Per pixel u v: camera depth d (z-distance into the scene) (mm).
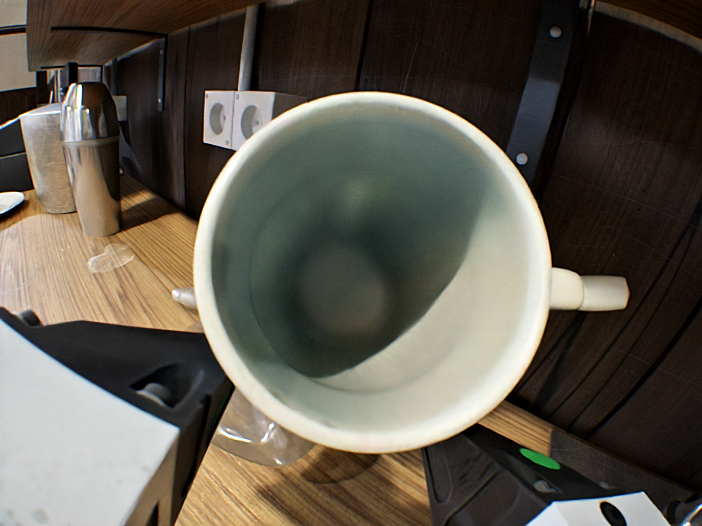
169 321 256
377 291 177
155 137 542
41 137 325
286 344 103
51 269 275
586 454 179
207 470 149
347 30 236
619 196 158
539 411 240
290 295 167
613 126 146
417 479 166
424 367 81
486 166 57
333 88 268
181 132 465
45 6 159
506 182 55
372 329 171
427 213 98
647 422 172
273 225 94
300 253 163
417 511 146
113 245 352
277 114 265
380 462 176
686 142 116
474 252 77
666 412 159
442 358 75
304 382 63
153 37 371
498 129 197
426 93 219
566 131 168
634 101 131
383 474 168
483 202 65
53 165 358
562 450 184
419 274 133
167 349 53
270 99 254
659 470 165
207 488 139
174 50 413
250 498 140
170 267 334
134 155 658
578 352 205
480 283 74
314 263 176
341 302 174
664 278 149
